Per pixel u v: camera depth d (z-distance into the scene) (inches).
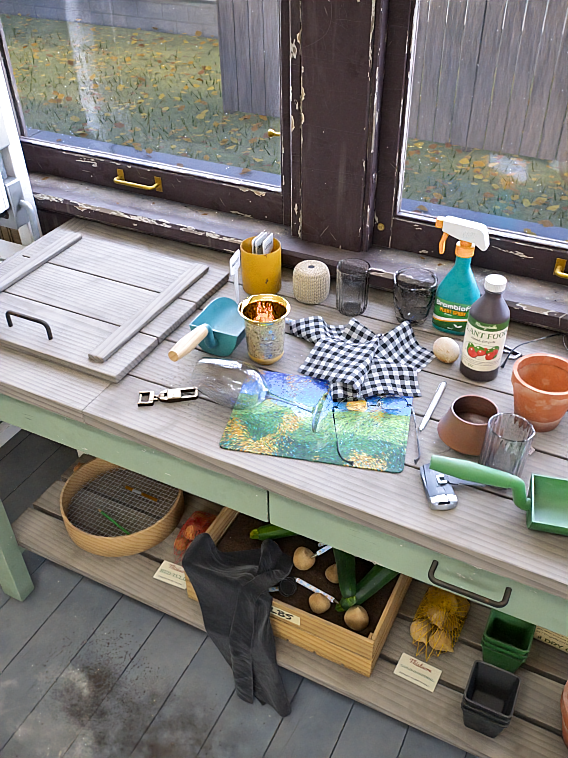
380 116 54.47
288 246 61.62
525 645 59.64
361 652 59.58
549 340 54.47
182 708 67.61
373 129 54.09
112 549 70.87
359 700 60.33
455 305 53.50
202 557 65.83
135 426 47.62
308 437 46.43
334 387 49.36
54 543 73.00
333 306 58.56
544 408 44.71
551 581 38.01
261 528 69.12
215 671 70.44
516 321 56.17
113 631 74.01
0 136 63.97
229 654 66.12
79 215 69.70
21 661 71.56
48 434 55.05
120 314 56.73
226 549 68.93
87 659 71.62
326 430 46.92
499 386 50.33
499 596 42.32
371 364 51.06
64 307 57.64
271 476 43.91
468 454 43.97
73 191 71.04
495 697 58.13
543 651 62.99
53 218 73.99
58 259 63.72
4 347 54.79
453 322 54.42
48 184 72.44
